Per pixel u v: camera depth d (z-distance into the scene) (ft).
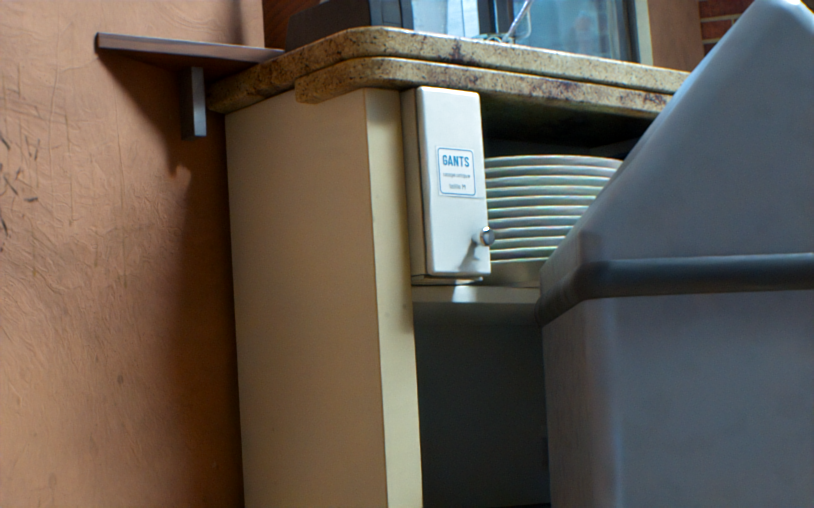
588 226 4.222
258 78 5.623
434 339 6.504
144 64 5.583
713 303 4.164
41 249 5.009
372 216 5.248
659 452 4.179
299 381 5.667
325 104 5.452
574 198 5.543
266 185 5.779
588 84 5.668
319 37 5.480
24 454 4.893
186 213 5.799
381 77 5.180
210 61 5.580
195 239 5.849
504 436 6.692
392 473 5.266
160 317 5.616
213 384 5.922
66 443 5.090
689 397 4.171
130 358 5.437
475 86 5.377
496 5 9.581
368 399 5.337
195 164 5.870
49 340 5.030
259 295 5.852
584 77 5.648
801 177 4.142
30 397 4.931
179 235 5.750
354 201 5.345
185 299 5.770
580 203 5.596
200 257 5.875
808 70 4.136
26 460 4.901
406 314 5.311
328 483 5.550
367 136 5.246
